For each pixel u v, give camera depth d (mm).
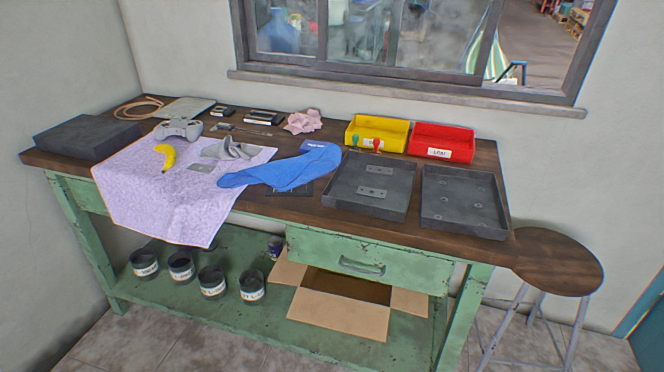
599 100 1120
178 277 1544
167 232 943
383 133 1310
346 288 1560
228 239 1816
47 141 1153
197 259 1701
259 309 1475
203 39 1416
